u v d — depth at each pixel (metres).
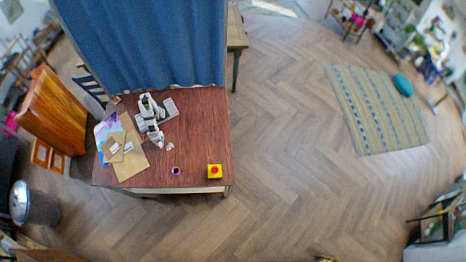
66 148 1.567
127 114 1.119
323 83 2.323
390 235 1.346
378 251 1.282
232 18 1.725
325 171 1.756
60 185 1.585
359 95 2.259
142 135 1.056
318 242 1.422
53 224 1.322
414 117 2.140
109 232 1.423
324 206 1.587
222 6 0.731
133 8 0.665
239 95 2.174
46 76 1.185
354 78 2.420
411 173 1.687
